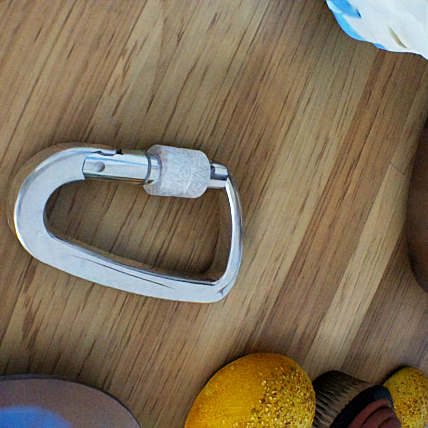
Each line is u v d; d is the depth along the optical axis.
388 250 0.298
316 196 0.240
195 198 0.194
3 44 0.135
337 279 0.271
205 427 0.209
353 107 0.240
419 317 0.356
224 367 0.223
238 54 0.188
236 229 0.194
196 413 0.213
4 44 0.135
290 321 0.254
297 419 0.221
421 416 0.330
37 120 0.148
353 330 0.298
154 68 0.168
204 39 0.177
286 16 0.198
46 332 0.169
